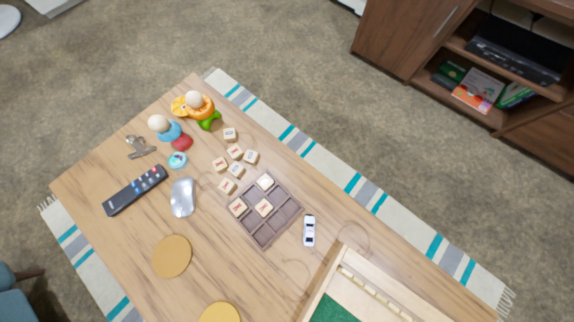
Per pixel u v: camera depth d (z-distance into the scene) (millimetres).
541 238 851
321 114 1088
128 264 454
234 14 1387
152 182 500
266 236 463
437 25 815
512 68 787
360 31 1061
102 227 484
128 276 445
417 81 1075
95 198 509
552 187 927
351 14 1367
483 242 849
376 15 946
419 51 936
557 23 850
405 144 1016
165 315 419
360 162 986
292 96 1133
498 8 931
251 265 449
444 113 1077
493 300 771
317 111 1095
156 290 435
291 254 456
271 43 1283
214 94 619
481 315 410
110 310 780
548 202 903
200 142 561
